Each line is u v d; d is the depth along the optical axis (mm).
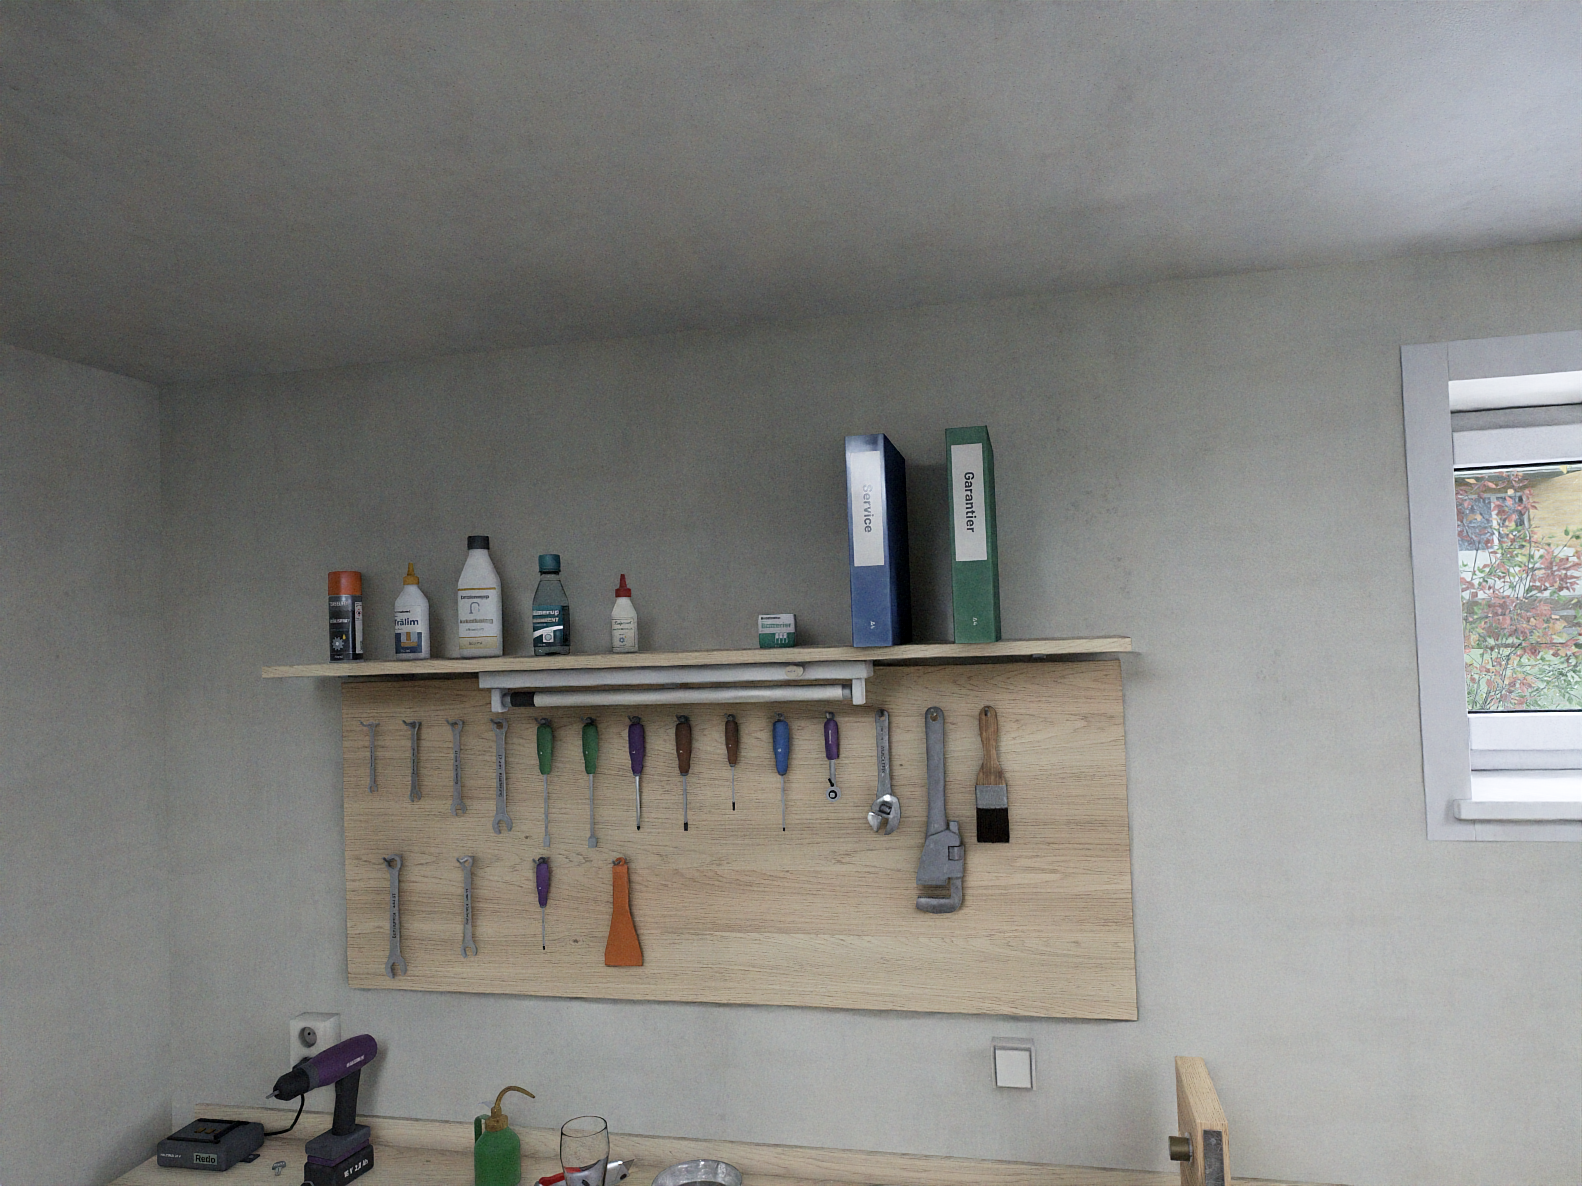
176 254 1448
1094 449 1744
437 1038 1980
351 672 1767
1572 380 1672
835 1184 1786
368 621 2032
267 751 2075
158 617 2124
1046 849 1718
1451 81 1101
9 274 1499
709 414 1892
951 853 1711
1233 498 1696
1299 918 1660
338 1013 2026
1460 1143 1604
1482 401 1818
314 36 943
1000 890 1732
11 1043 1785
